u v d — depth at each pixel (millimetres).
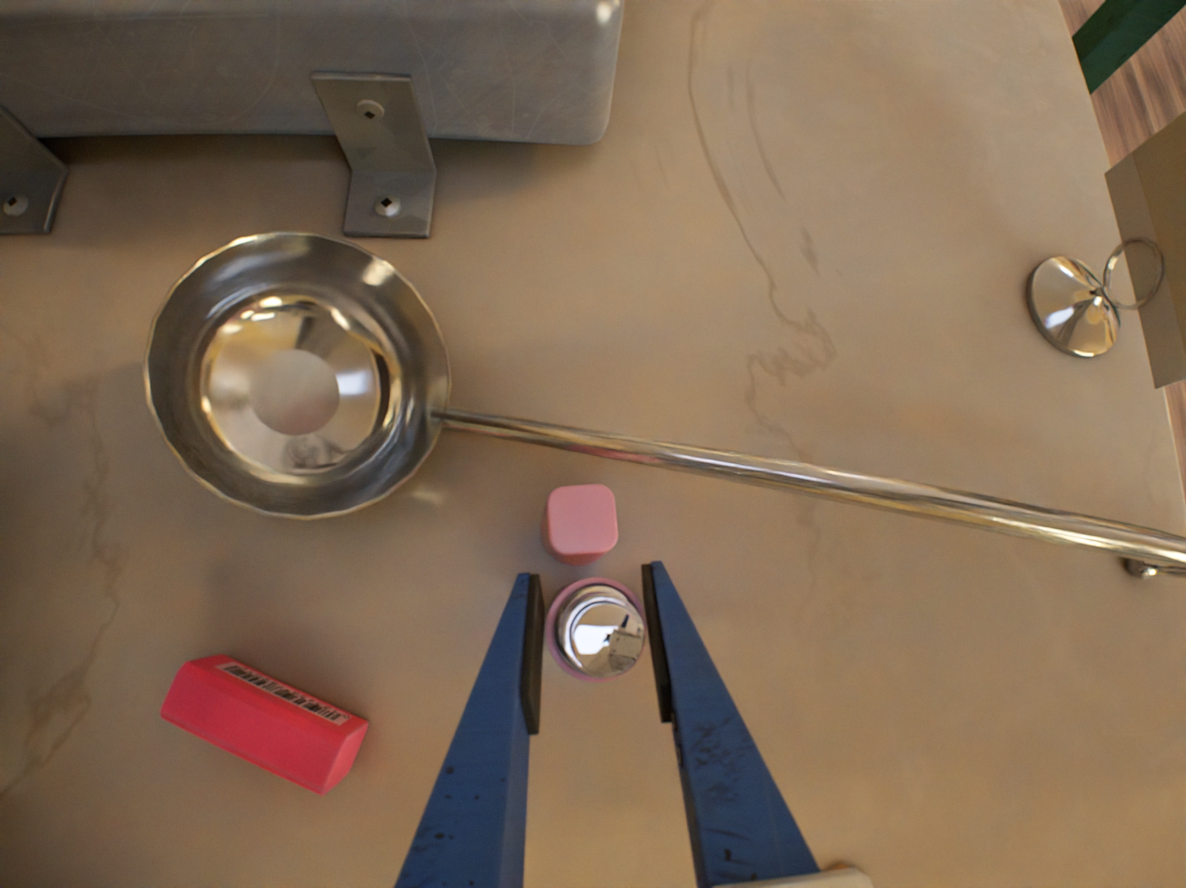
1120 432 206
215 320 158
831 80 229
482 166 206
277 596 169
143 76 156
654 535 183
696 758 87
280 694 152
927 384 203
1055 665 184
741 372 197
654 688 173
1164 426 209
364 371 183
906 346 205
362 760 161
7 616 159
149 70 154
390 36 149
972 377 205
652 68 222
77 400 175
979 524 156
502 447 185
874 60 234
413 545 176
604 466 186
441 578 174
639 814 164
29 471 169
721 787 82
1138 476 203
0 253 184
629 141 214
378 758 162
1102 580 193
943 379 204
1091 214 228
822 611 182
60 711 155
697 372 196
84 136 196
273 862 153
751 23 233
